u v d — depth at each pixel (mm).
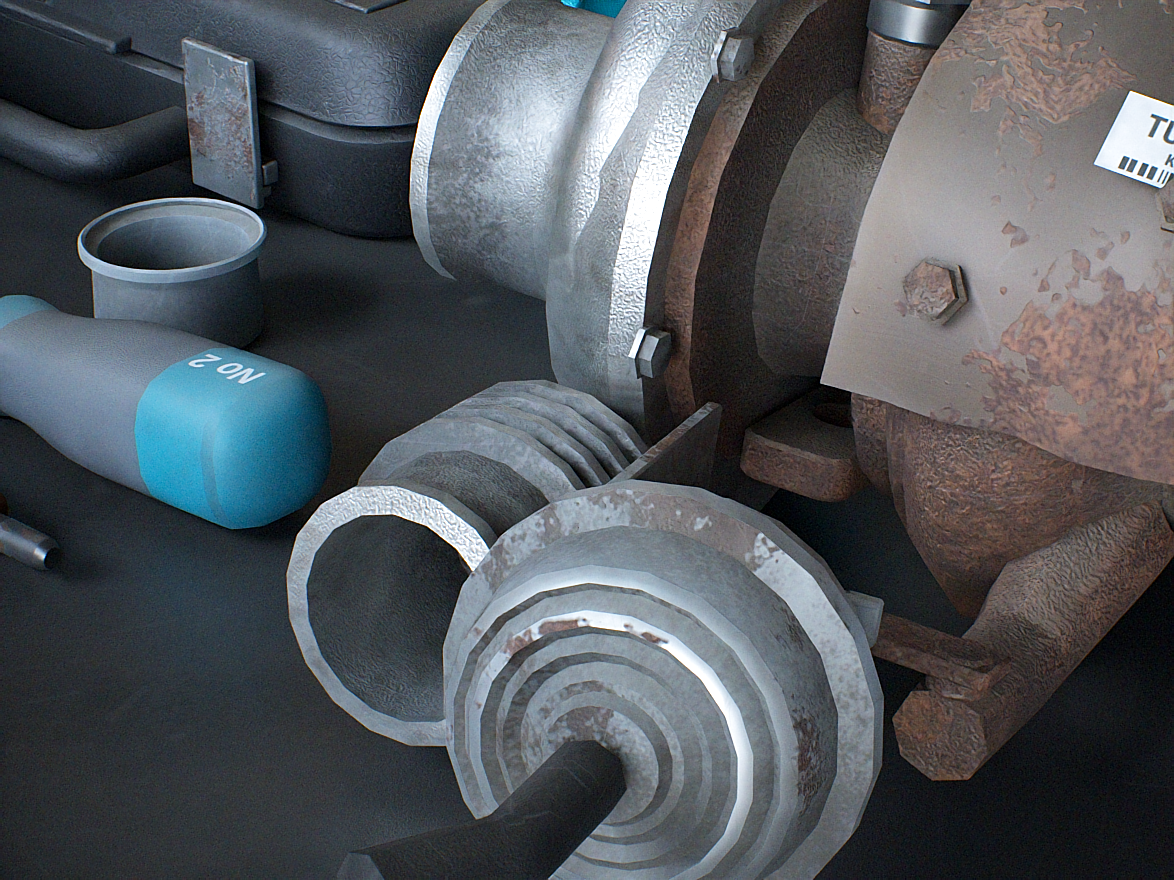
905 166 554
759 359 615
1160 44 559
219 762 582
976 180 548
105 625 626
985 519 562
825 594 471
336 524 560
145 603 634
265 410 643
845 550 653
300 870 551
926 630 541
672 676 461
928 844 558
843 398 642
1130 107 541
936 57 562
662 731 463
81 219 809
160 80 817
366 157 776
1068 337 540
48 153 800
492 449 571
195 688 605
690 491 476
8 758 583
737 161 583
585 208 584
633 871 474
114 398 658
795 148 599
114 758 583
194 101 797
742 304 600
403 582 595
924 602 634
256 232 744
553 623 466
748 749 460
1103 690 604
